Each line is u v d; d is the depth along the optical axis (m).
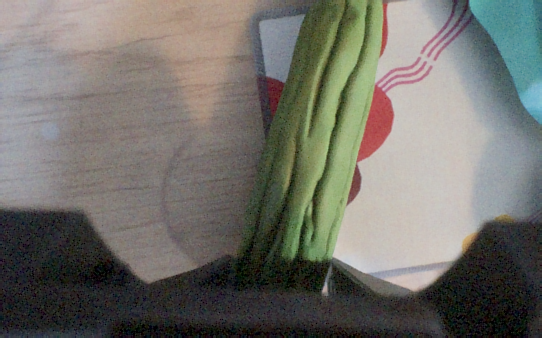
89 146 0.153
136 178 0.156
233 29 0.147
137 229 0.160
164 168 0.156
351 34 0.114
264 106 0.150
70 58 0.146
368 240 0.162
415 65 0.149
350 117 0.118
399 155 0.156
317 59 0.115
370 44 0.117
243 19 0.146
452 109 0.153
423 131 0.154
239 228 0.162
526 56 0.130
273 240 0.124
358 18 0.114
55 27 0.144
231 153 0.156
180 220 0.160
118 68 0.148
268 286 0.124
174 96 0.151
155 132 0.153
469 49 0.149
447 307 0.051
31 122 0.150
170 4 0.144
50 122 0.151
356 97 0.118
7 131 0.151
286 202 0.122
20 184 0.155
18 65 0.146
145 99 0.150
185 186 0.158
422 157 0.156
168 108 0.151
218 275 0.117
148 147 0.154
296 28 0.145
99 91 0.149
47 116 0.150
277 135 0.123
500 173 0.159
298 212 0.119
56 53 0.146
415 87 0.151
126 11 0.144
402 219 0.161
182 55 0.148
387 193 0.159
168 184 0.157
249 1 0.145
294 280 0.125
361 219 0.160
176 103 0.151
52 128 0.151
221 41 0.147
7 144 0.152
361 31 0.115
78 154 0.154
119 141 0.153
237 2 0.145
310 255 0.122
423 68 0.150
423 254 0.165
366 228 0.161
